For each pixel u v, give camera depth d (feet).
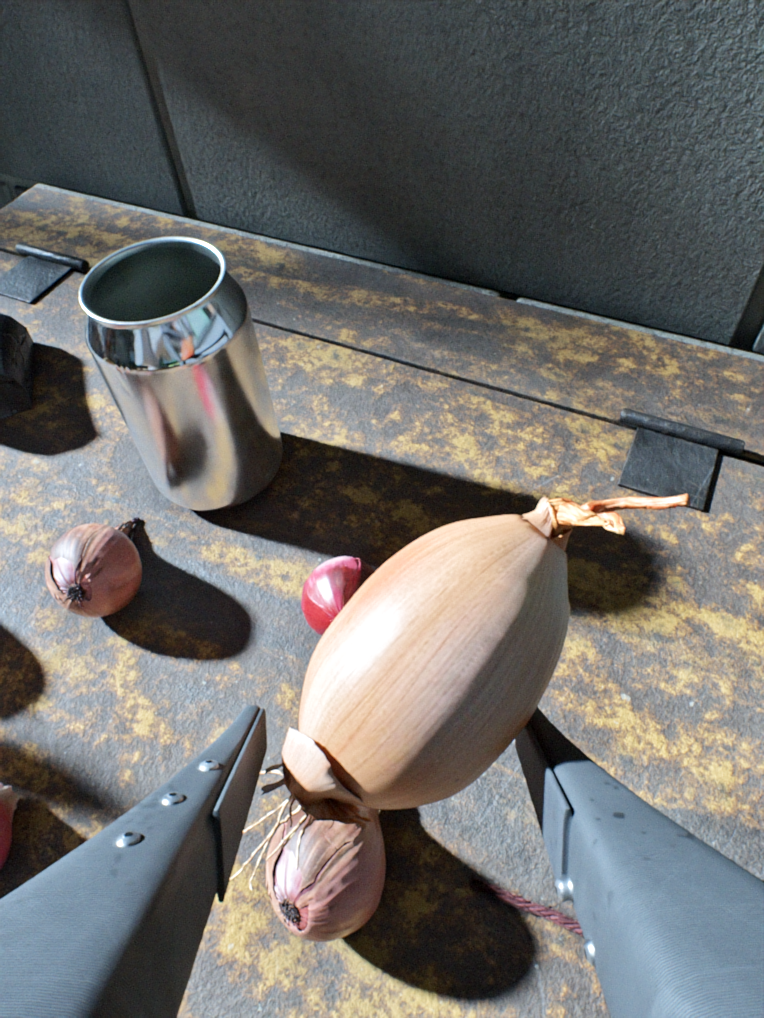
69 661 0.978
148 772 0.879
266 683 0.943
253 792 0.452
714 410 1.206
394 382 1.286
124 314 1.007
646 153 1.176
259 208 1.639
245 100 1.441
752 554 1.024
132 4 1.410
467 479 1.138
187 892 0.317
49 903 0.286
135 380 0.879
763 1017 0.226
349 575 0.912
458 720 0.393
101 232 1.657
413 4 1.164
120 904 0.286
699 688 0.907
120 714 0.927
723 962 0.250
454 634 0.396
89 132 1.697
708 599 0.984
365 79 1.296
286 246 1.581
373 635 0.410
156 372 0.865
